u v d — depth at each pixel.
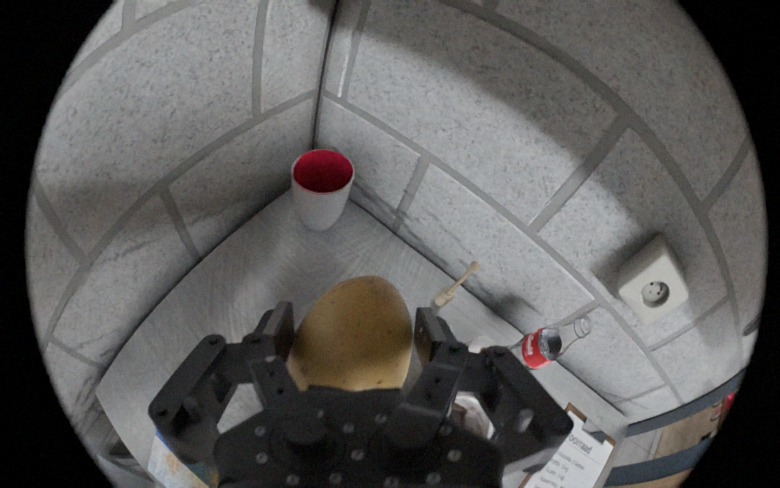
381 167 0.420
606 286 0.299
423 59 0.271
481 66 0.242
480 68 0.244
